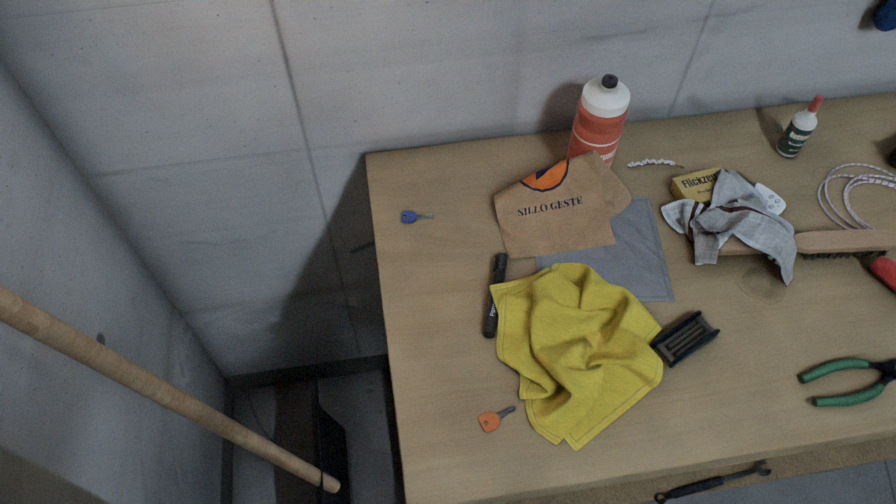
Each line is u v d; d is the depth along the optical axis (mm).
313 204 1164
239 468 1642
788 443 787
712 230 937
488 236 970
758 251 914
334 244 1274
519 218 978
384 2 848
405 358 857
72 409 891
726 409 813
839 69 1084
